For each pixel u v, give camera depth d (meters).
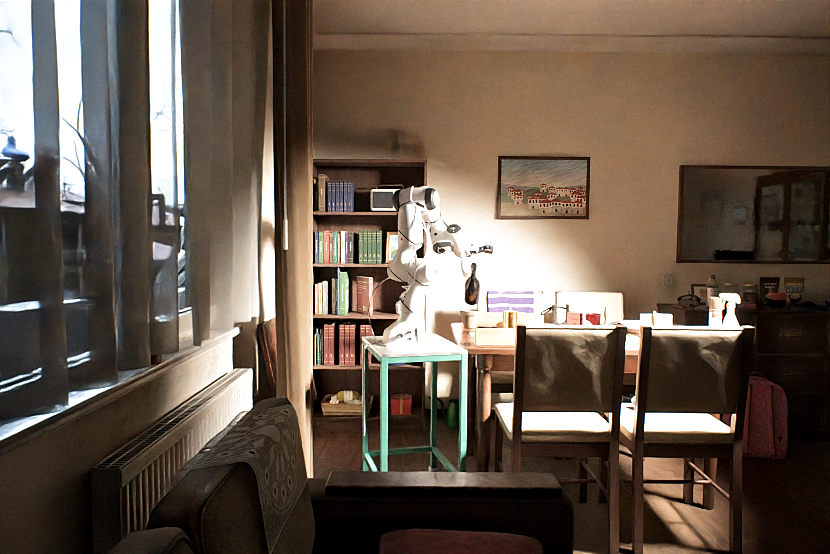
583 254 4.142
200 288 1.851
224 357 2.401
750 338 2.324
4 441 1.085
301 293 2.553
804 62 4.052
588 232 4.132
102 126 1.238
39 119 1.126
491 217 4.130
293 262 2.462
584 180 4.092
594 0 3.409
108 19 1.362
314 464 3.343
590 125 4.087
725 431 2.436
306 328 2.580
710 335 2.330
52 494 1.278
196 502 0.885
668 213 4.121
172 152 1.623
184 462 1.740
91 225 1.232
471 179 4.114
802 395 3.748
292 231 2.456
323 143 4.105
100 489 1.371
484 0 3.425
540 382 2.364
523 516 1.547
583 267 4.147
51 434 1.274
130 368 1.441
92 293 1.239
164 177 1.609
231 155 2.081
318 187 3.910
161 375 1.817
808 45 4.023
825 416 3.755
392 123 4.094
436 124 4.093
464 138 4.097
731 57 4.053
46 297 1.061
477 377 2.775
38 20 1.028
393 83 4.077
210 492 0.926
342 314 3.922
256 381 2.872
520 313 3.410
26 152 1.030
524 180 4.094
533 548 1.375
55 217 1.069
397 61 4.068
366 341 2.837
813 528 2.626
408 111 4.088
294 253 2.462
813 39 3.975
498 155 4.103
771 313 3.705
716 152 4.093
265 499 1.052
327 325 3.937
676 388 2.372
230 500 0.959
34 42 1.026
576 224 4.129
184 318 2.114
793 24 3.745
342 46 4.051
